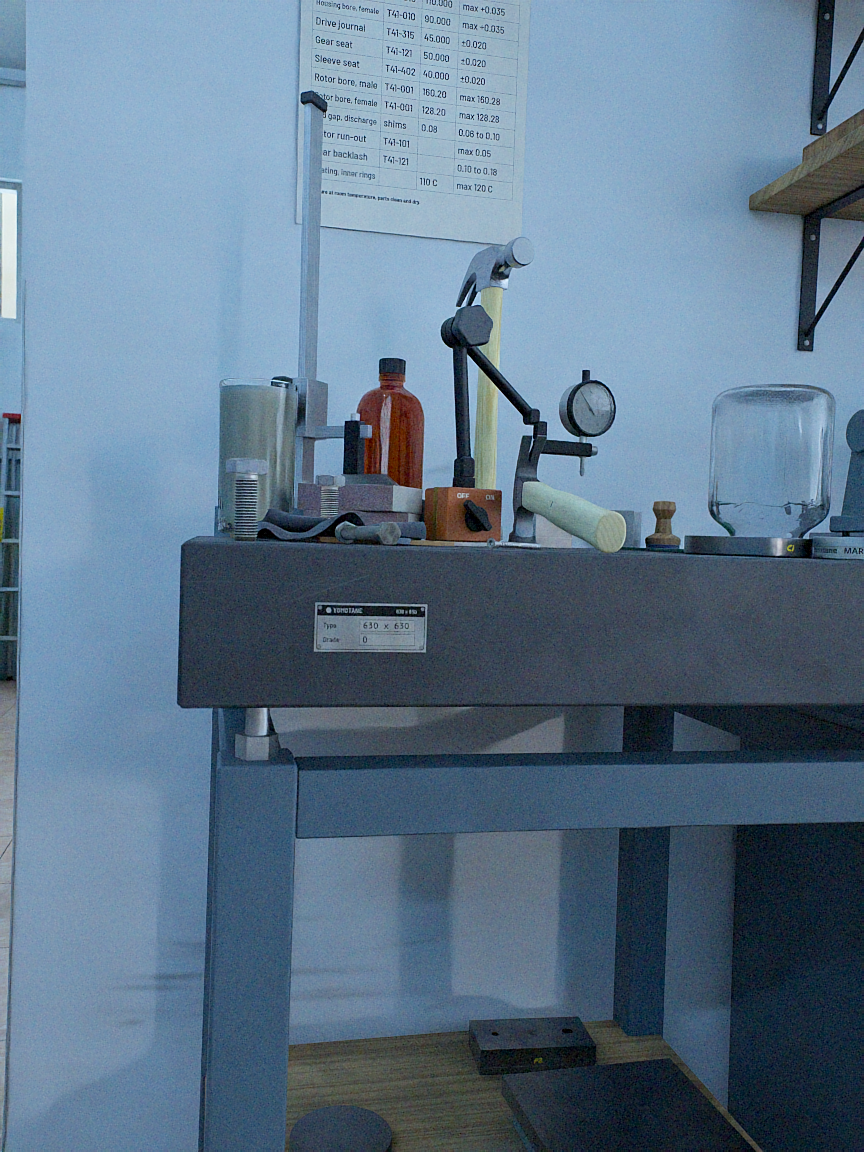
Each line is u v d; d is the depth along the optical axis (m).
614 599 0.638
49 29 1.186
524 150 1.312
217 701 0.586
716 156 1.375
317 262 1.090
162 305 1.226
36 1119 1.237
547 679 0.631
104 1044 1.250
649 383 1.369
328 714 1.293
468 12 1.288
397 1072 1.159
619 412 1.362
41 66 1.185
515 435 1.331
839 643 0.675
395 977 1.328
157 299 1.224
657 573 0.644
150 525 1.234
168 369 1.230
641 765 0.681
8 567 5.696
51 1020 1.235
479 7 1.291
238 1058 0.624
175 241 1.226
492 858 1.350
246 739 0.629
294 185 1.254
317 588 0.596
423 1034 1.247
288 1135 1.034
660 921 1.265
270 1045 0.628
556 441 0.989
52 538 1.210
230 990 0.621
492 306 1.090
